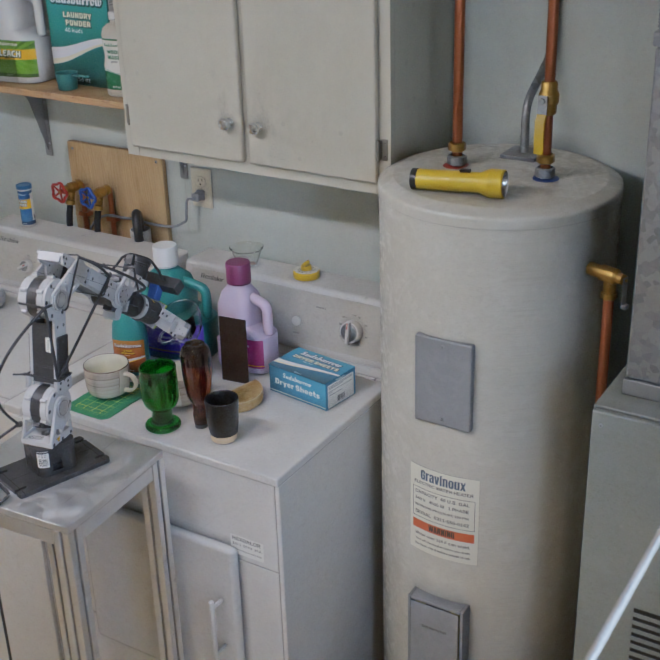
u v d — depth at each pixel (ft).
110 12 9.502
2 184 11.952
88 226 11.335
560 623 8.646
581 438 8.029
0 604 7.647
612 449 6.536
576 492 8.208
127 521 8.809
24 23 10.240
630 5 7.877
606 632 2.763
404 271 7.655
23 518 7.391
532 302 7.370
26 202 11.028
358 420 8.803
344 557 9.071
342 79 8.067
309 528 8.459
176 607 8.612
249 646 8.761
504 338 7.469
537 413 7.729
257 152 8.703
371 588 9.643
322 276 9.781
